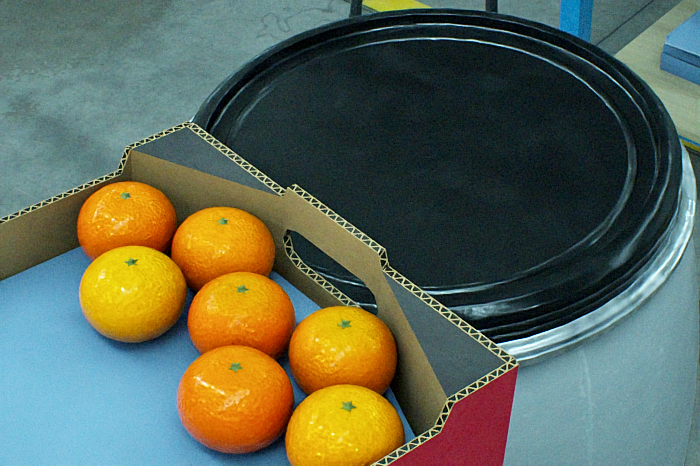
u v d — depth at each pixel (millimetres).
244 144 1239
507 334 1073
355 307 814
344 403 743
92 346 847
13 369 828
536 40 1330
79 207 908
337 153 1222
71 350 843
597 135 1220
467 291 1087
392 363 796
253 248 858
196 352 846
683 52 2459
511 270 1102
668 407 1218
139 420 799
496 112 1252
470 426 762
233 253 852
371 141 1232
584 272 1079
